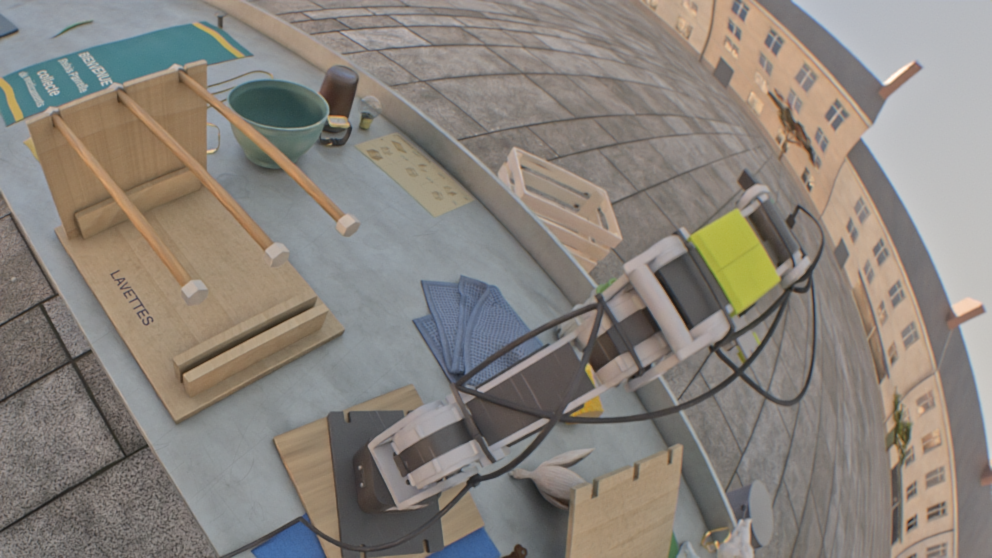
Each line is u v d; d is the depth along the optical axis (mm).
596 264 1535
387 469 474
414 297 631
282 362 583
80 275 633
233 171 692
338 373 596
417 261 650
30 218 664
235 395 586
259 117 685
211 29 839
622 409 594
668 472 461
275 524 545
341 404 585
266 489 555
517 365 357
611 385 299
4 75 795
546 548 538
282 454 555
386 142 726
